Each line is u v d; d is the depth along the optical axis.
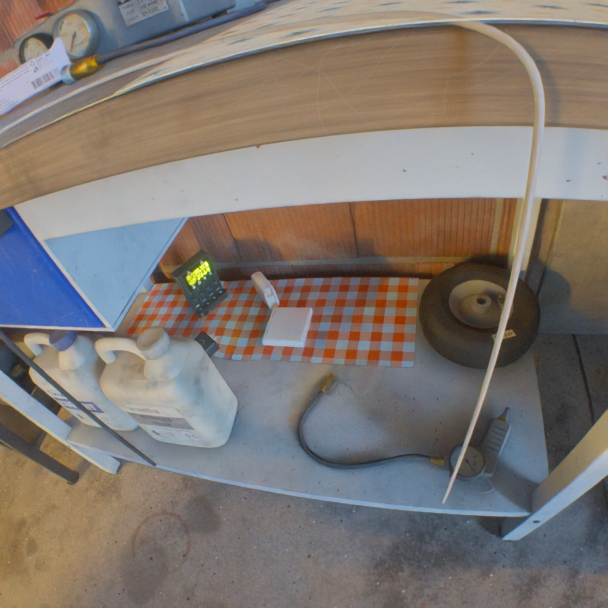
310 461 0.683
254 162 0.182
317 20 0.118
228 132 0.136
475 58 0.094
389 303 0.884
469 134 0.144
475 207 0.765
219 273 1.133
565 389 0.844
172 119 0.136
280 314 0.920
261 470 0.694
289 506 0.854
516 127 0.135
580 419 0.782
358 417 0.717
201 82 0.122
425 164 0.161
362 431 0.696
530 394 0.645
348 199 0.187
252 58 0.113
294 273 1.062
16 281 0.328
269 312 0.963
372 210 0.844
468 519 0.726
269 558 0.781
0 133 0.219
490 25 0.087
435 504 0.572
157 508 0.922
